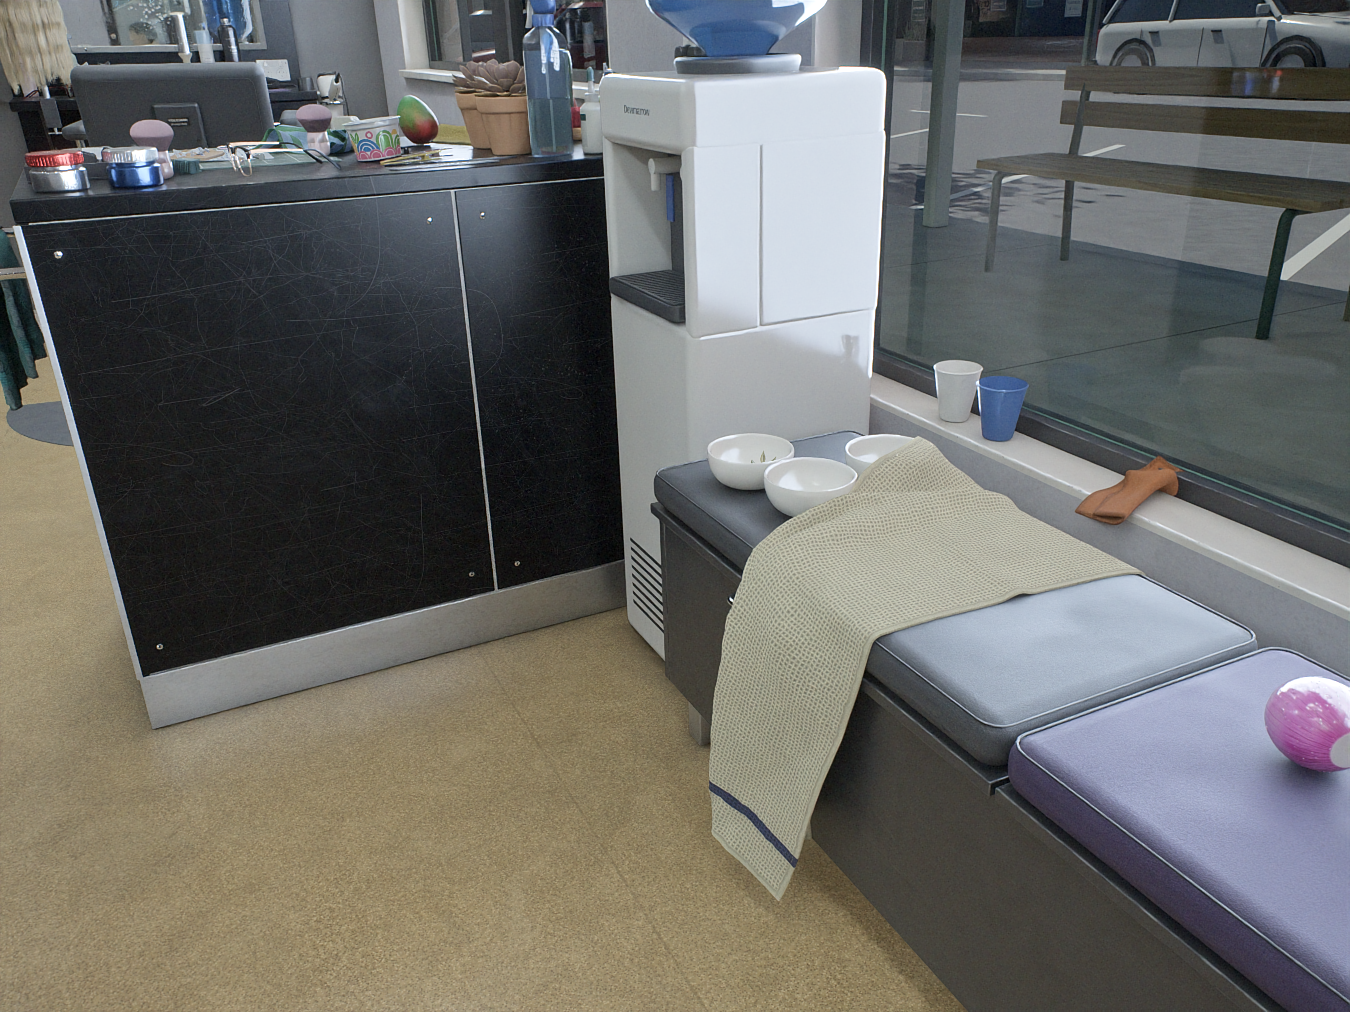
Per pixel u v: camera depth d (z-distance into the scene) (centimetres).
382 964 135.1
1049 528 135.5
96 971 136.0
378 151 181.8
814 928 138.2
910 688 108.7
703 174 148.9
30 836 159.3
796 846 130.7
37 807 165.2
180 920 143.1
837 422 174.0
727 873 147.4
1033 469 153.8
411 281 174.7
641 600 196.7
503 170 175.6
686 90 144.4
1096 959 94.2
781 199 155.5
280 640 186.3
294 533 180.8
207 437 169.4
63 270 153.4
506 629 205.5
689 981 131.2
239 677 185.6
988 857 105.2
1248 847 83.6
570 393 193.9
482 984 131.8
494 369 186.1
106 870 152.2
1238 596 127.6
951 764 105.4
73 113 411.5
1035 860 98.8
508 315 183.8
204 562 176.0
